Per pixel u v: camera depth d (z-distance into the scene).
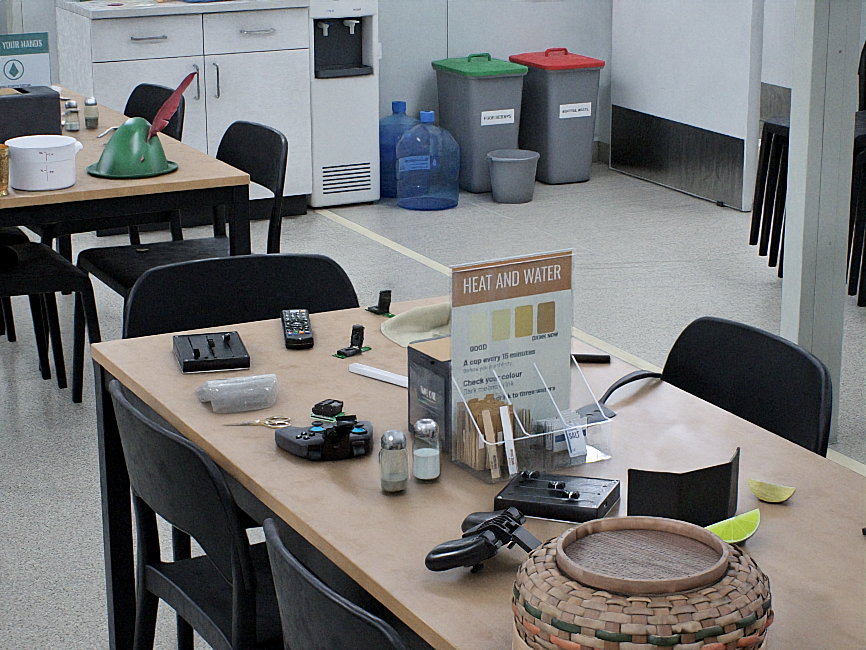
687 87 8.169
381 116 8.463
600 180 8.595
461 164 8.360
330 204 8.015
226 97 7.578
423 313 3.529
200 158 5.211
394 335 3.513
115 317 6.399
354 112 7.958
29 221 4.762
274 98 7.671
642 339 6.118
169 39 7.414
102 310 6.485
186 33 7.439
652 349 6.009
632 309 6.470
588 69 8.367
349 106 7.941
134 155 4.968
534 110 8.486
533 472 2.721
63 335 6.190
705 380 3.431
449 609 2.343
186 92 7.498
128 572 3.569
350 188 8.036
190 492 2.808
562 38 8.782
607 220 7.801
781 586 2.406
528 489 2.679
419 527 2.604
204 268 3.838
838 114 4.878
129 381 3.283
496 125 8.256
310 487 2.754
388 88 8.445
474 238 7.499
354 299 3.891
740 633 2.086
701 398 3.439
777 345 3.274
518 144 8.684
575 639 2.077
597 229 7.643
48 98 5.376
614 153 8.768
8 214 4.733
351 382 3.240
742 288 6.734
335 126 7.935
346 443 2.861
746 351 3.350
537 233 7.578
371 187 8.079
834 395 5.104
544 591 2.123
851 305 6.508
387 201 8.177
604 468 2.826
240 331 3.548
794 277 4.979
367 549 2.529
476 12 8.550
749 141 7.842
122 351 3.425
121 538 3.545
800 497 2.707
